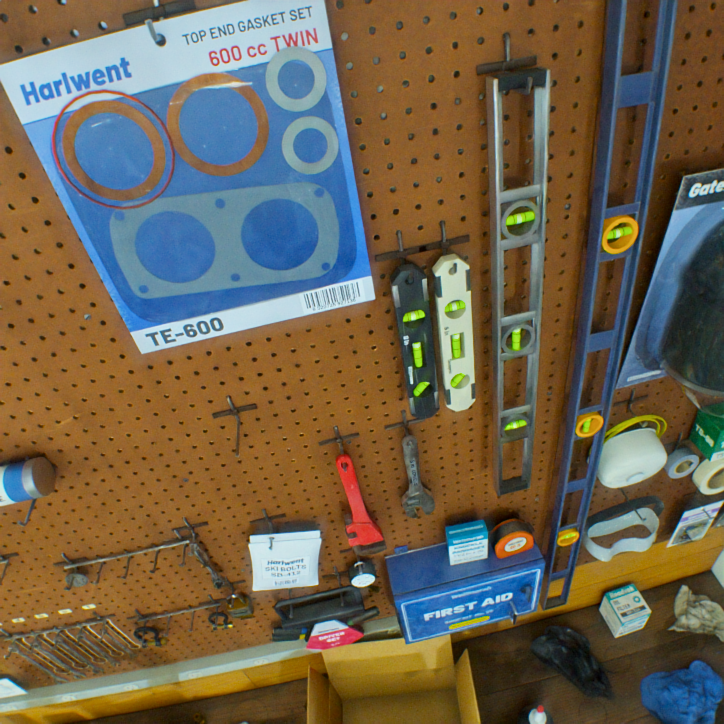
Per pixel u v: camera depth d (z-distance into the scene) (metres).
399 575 0.968
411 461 0.795
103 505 0.782
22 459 0.697
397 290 0.588
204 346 0.631
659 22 0.450
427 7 0.444
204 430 0.724
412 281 0.573
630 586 1.281
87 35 0.414
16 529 0.786
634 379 0.797
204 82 0.416
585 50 0.486
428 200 0.561
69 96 0.405
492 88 0.465
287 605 1.066
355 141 0.509
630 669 1.218
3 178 0.472
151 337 0.563
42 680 1.132
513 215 0.551
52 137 0.420
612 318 0.713
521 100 0.509
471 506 0.944
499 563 0.953
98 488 0.757
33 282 0.542
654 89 0.489
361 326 0.652
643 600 1.248
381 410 0.750
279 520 0.875
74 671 1.071
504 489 0.824
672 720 1.114
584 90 0.511
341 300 0.574
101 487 0.756
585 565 1.189
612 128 0.498
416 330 0.625
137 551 0.857
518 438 0.767
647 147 0.526
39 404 0.644
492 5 0.450
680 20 0.479
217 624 1.030
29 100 0.401
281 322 0.628
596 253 0.588
